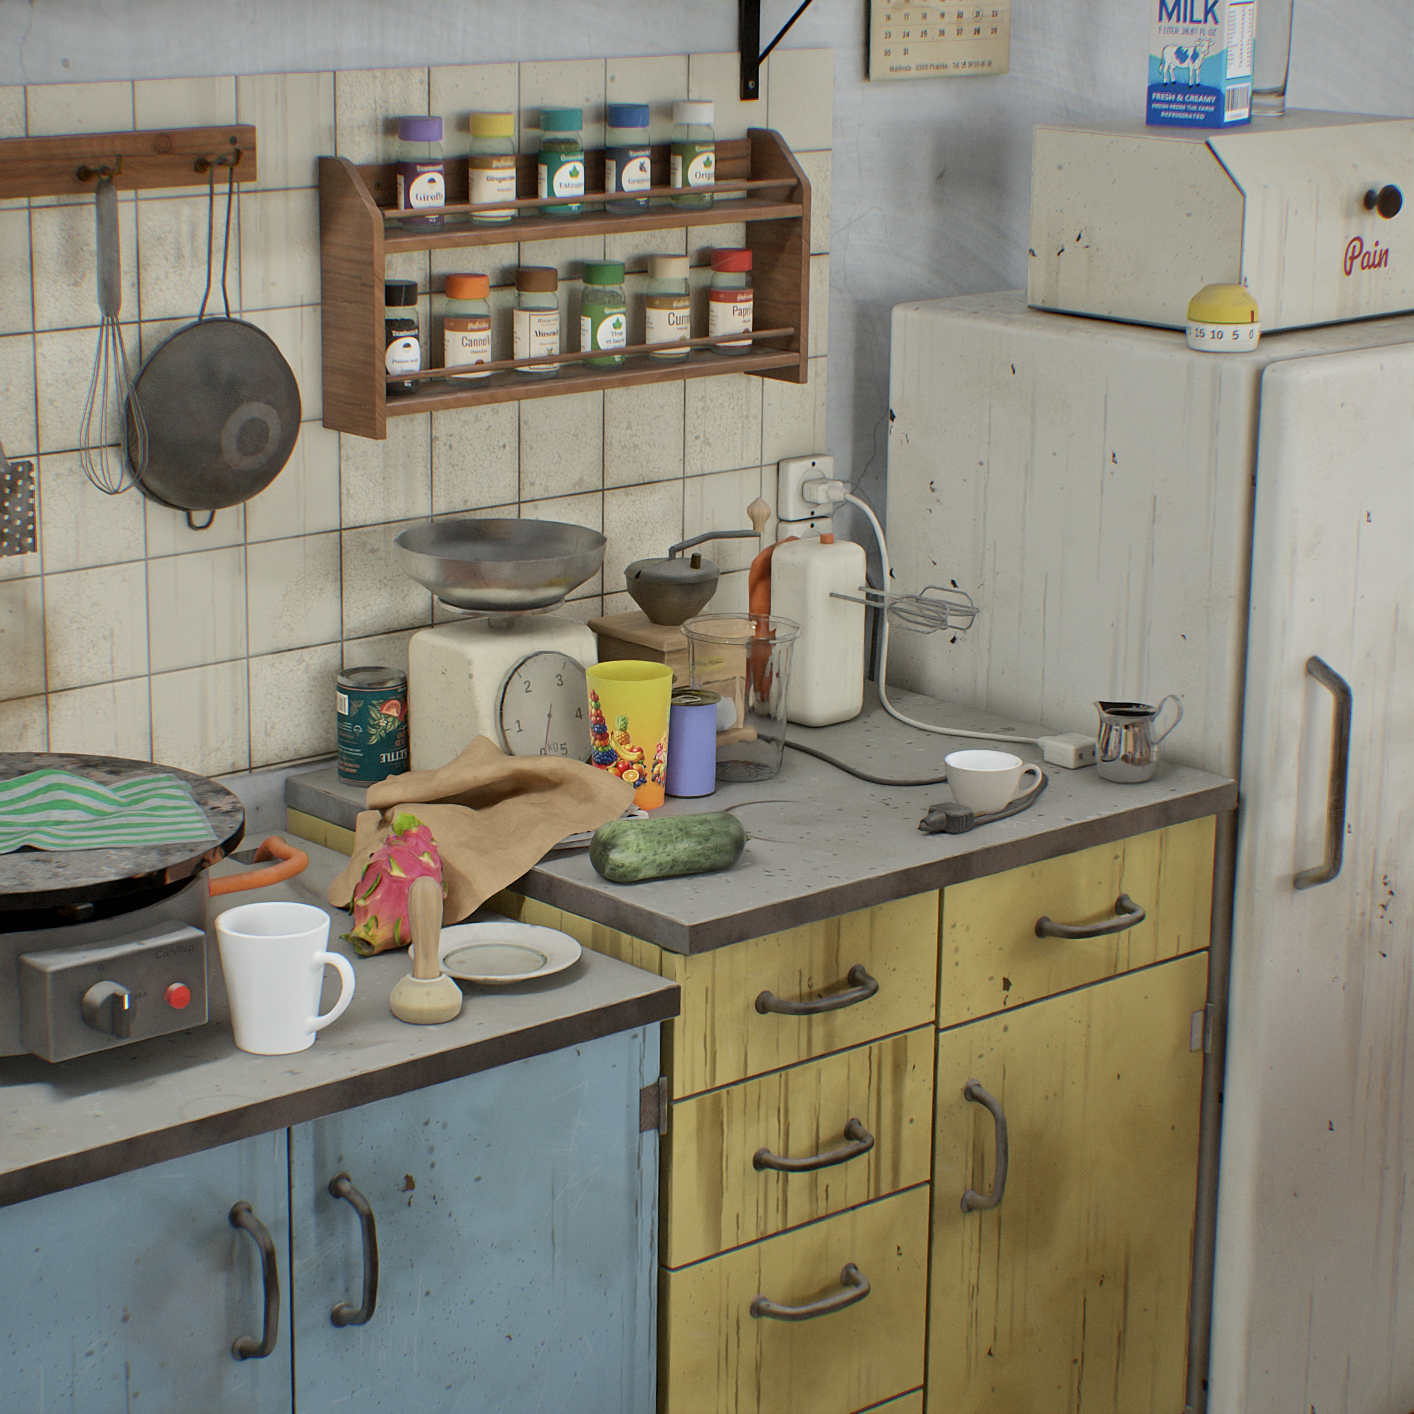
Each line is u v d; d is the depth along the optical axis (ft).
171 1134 8.362
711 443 11.692
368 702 10.586
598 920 9.687
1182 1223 11.248
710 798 10.586
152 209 10.046
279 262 10.378
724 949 9.597
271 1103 8.549
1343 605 10.918
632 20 11.120
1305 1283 11.508
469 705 10.405
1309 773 10.972
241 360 10.052
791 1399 10.149
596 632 11.180
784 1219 9.976
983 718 11.569
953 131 12.185
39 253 9.826
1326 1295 11.603
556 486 11.274
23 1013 8.478
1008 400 11.448
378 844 10.002
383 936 9.575
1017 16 12.284
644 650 11.049
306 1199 8.774
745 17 11.396
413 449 10.853
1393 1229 11.793
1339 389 10.689
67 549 10.081
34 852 8.637
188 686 10.460
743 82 11.447
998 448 11.517
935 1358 10.550
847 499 11.816
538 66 10.886
